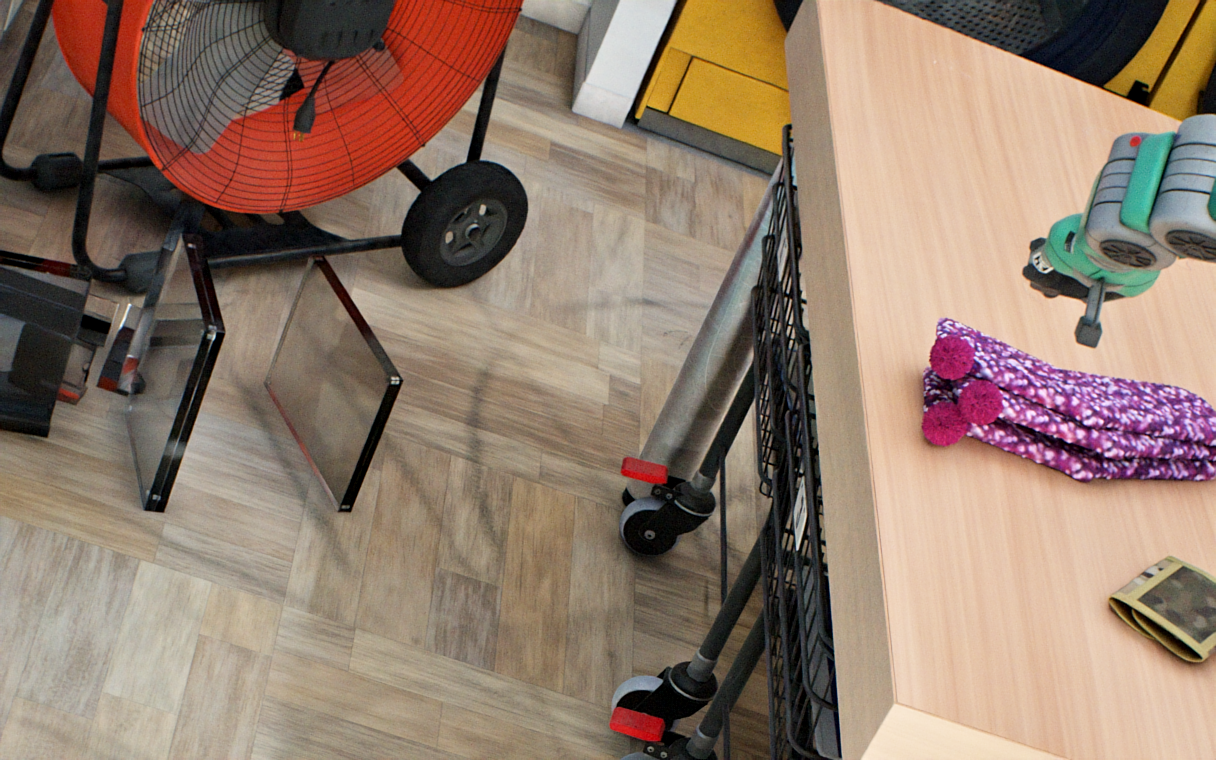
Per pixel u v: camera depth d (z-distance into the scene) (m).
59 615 2.990
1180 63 4.400
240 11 3.526
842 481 2.358
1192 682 2.205
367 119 3.792
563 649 3.289
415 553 3.334
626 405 3.808
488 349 3.790
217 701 2.974
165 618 3.054
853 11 3.152
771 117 4.517
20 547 3.059
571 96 4.571
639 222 4.282
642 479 3.433
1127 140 1.858
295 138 3.603
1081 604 2.237
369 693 3.083
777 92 4.486
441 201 3.737
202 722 2.937
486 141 4.313
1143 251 1.852
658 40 4.432
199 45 3.406
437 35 3.774
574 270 4.071
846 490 2.336
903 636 2.094
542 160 4.332
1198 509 2.457
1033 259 2.060
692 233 4.321
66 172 3.677
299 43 3.435
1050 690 2.112
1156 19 4.301
